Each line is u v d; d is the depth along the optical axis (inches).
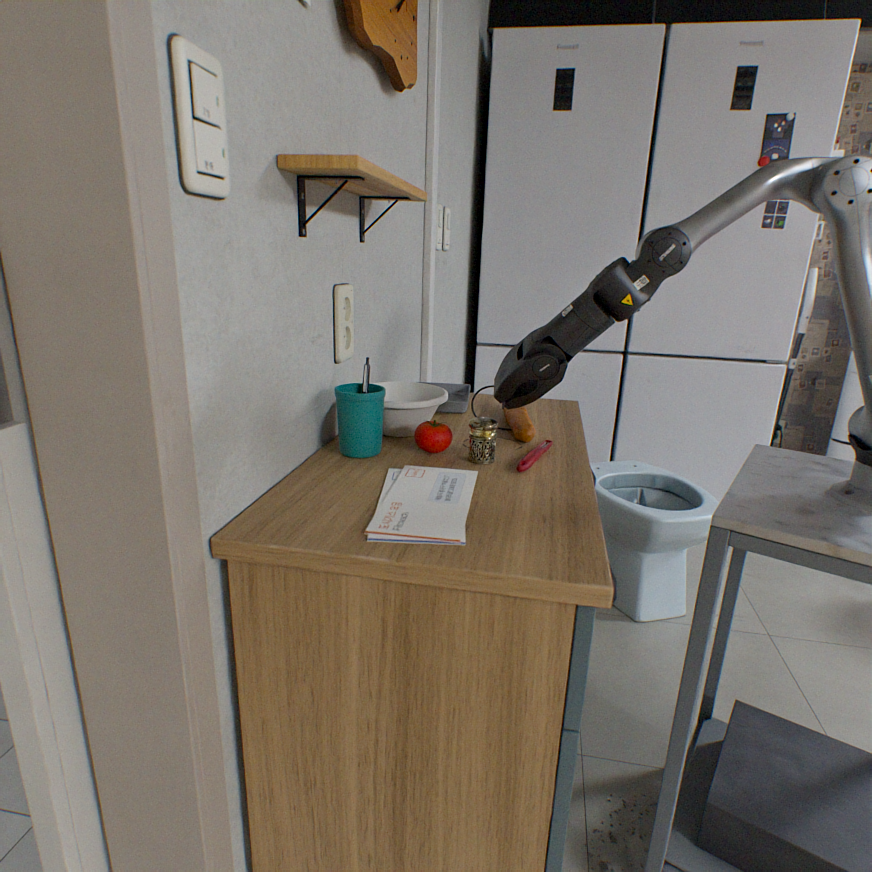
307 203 31.22
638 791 49.93
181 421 21.61
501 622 23.35
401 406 36.16
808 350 112.43
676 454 95.86
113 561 22.24
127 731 24.77
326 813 28.12
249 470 27.44
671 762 35.95
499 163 87.96
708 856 38.47
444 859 27.62
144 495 21.11
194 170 20.68
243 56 23.86
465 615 23.55
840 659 67.88
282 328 29.57
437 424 35.50
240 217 24.71
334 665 25.46
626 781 50.85
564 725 24.34
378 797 27.23
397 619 24.19
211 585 24.99
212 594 25.14
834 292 108.81
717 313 88.60
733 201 30.12
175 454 21.42
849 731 57.30
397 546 24.09
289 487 29.68
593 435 97.39
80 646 23.83
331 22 32.26
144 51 18.07
